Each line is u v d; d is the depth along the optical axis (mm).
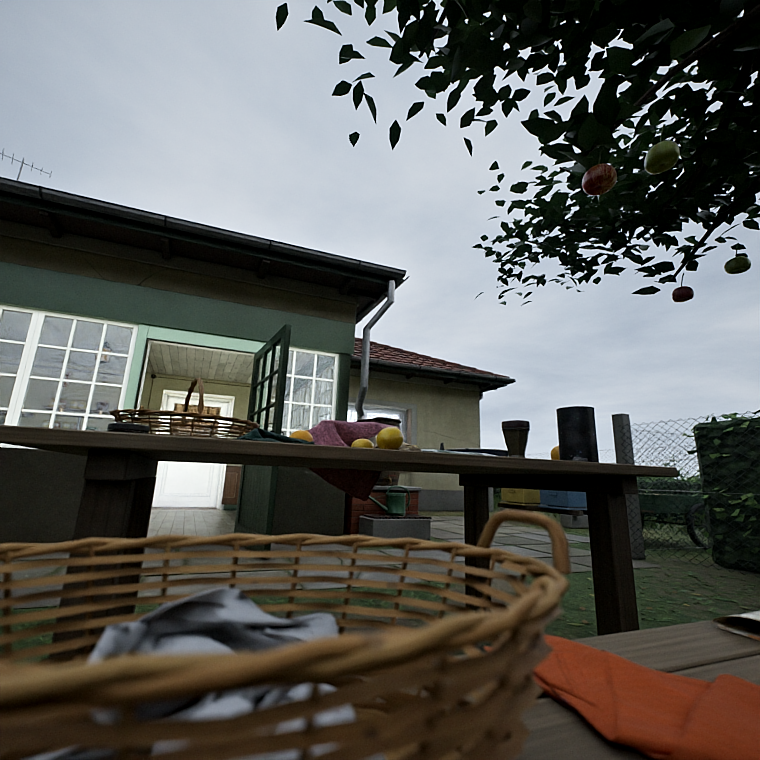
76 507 3173
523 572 312
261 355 3672
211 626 332
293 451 747
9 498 3035
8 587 287
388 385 7767
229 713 226
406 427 7918
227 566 372
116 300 3576
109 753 263
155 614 318
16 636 282
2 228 3342
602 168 940
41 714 115
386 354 8444
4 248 3344
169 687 123
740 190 1932
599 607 1095
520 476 1424
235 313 3940
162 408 6502
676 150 928
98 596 662
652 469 1086
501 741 197
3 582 288
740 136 1517
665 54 980
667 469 1108
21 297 3320
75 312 3440
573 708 350
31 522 3053
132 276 3662
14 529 3009
